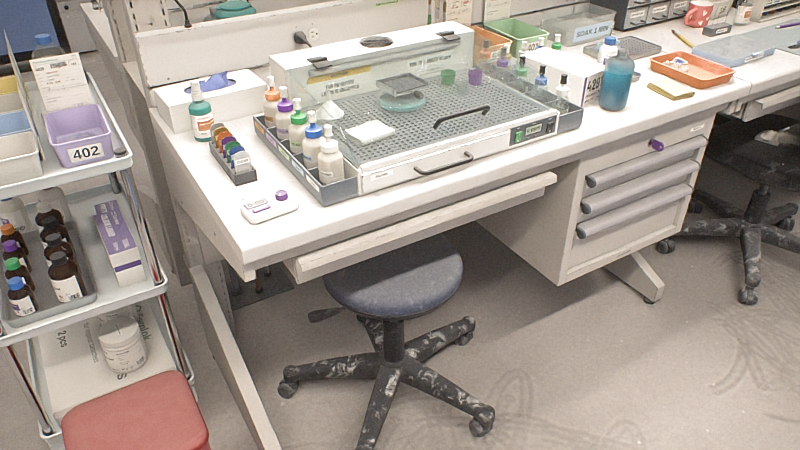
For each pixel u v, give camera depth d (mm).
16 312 1412
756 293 2157
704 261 2385
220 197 1199
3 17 3939
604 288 2259
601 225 1650
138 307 1851
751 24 2061
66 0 4153
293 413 1813
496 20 1917
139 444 1307
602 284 2278
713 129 2248
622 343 2034
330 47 1450
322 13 1631
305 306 2191
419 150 1215
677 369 1941
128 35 1778
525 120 1327
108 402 1398
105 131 1379
